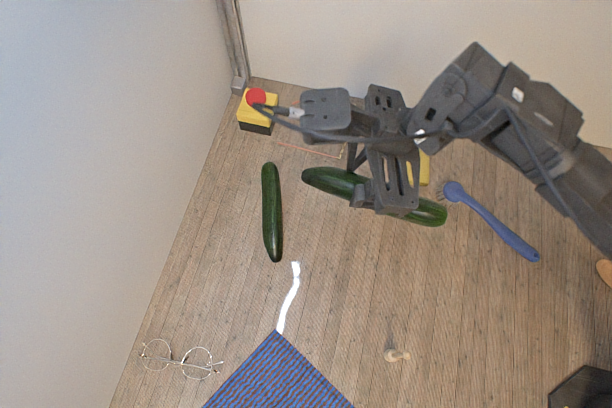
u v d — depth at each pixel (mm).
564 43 572
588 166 275
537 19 547
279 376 589
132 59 437
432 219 439
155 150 536
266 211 660
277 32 688
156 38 476
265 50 737
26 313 363
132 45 431
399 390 585
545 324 625
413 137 264
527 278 654
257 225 687
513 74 280
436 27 599
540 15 541
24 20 293
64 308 417
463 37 604
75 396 476
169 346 606
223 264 658
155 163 544
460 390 586
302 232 682
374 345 610
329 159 741
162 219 608
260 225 687
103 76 395
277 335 612
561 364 602
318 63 735
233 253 666
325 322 623
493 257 668
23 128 313
